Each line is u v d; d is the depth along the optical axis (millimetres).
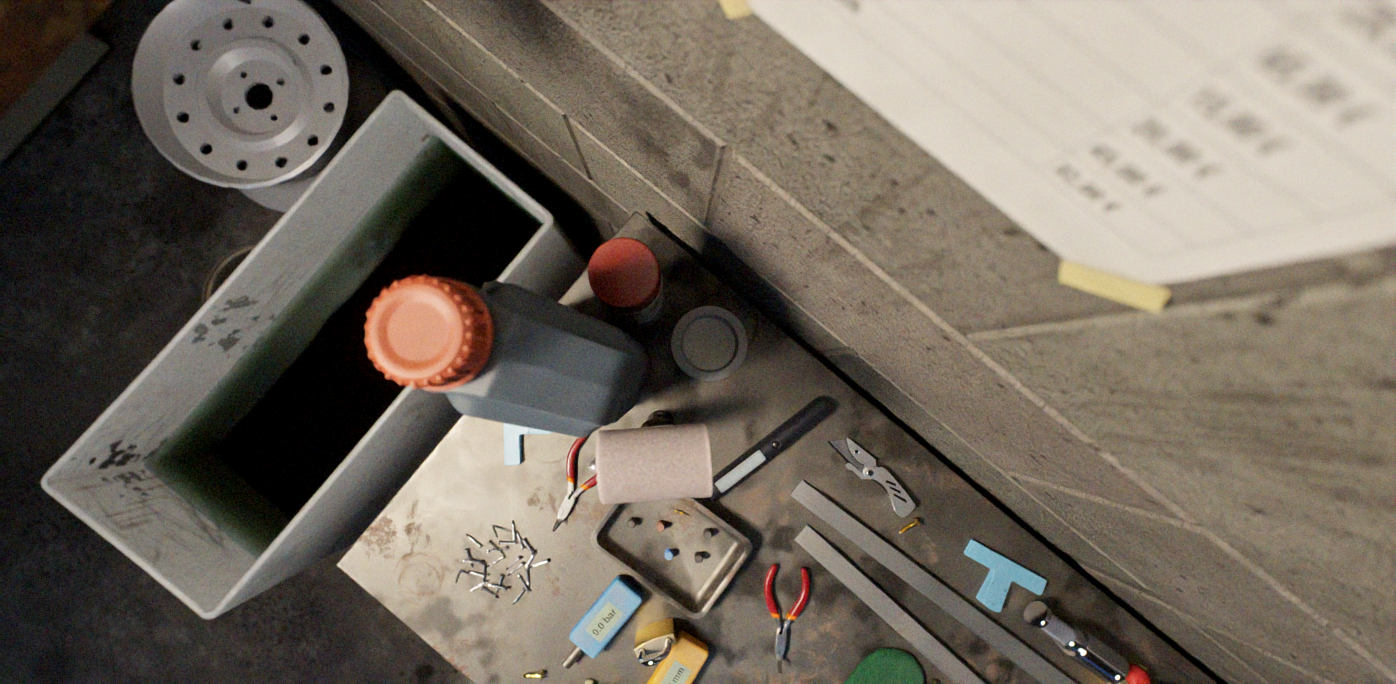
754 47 234
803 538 626
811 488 627
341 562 634
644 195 602
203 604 881
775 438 617
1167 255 174
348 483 939
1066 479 420
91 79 1584
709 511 607
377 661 1516
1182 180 150
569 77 441
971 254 251
